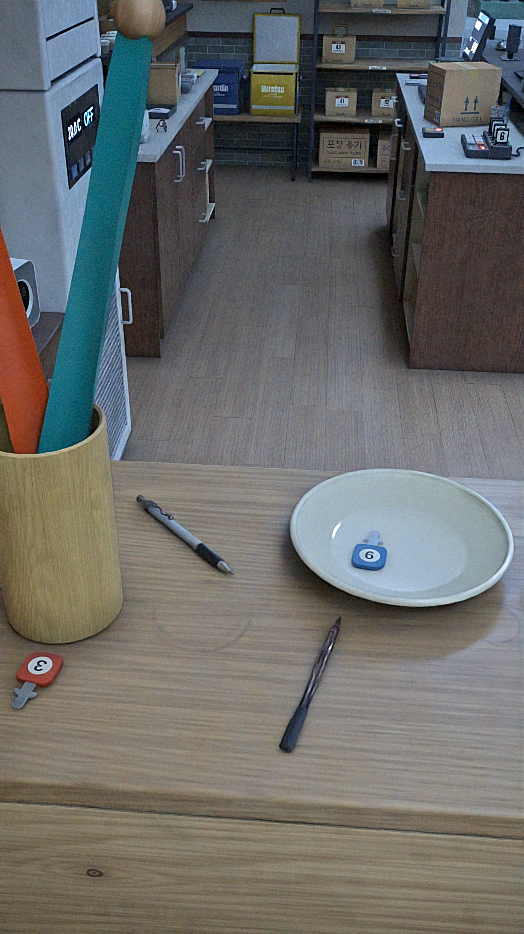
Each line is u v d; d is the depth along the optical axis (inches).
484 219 139.44
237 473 34.30
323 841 22.69
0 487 23.39
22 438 25.27
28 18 80.15
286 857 23.18
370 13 247.14
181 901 24.68
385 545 29.99
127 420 127.08
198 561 29.72
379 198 243.32
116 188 22.92
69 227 92.89
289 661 25.85
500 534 29.64
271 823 22.45
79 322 24.09
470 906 23.75
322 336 165.70
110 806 22.58
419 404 143.67
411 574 28.71
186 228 174.23
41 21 80.67
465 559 29.37
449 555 29.57
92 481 23.99
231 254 203.52
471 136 143.22
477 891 23.35
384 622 27.30
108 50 134.57
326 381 150.17
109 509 25.30
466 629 27.07
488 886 23.20
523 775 22.56
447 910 23.93
